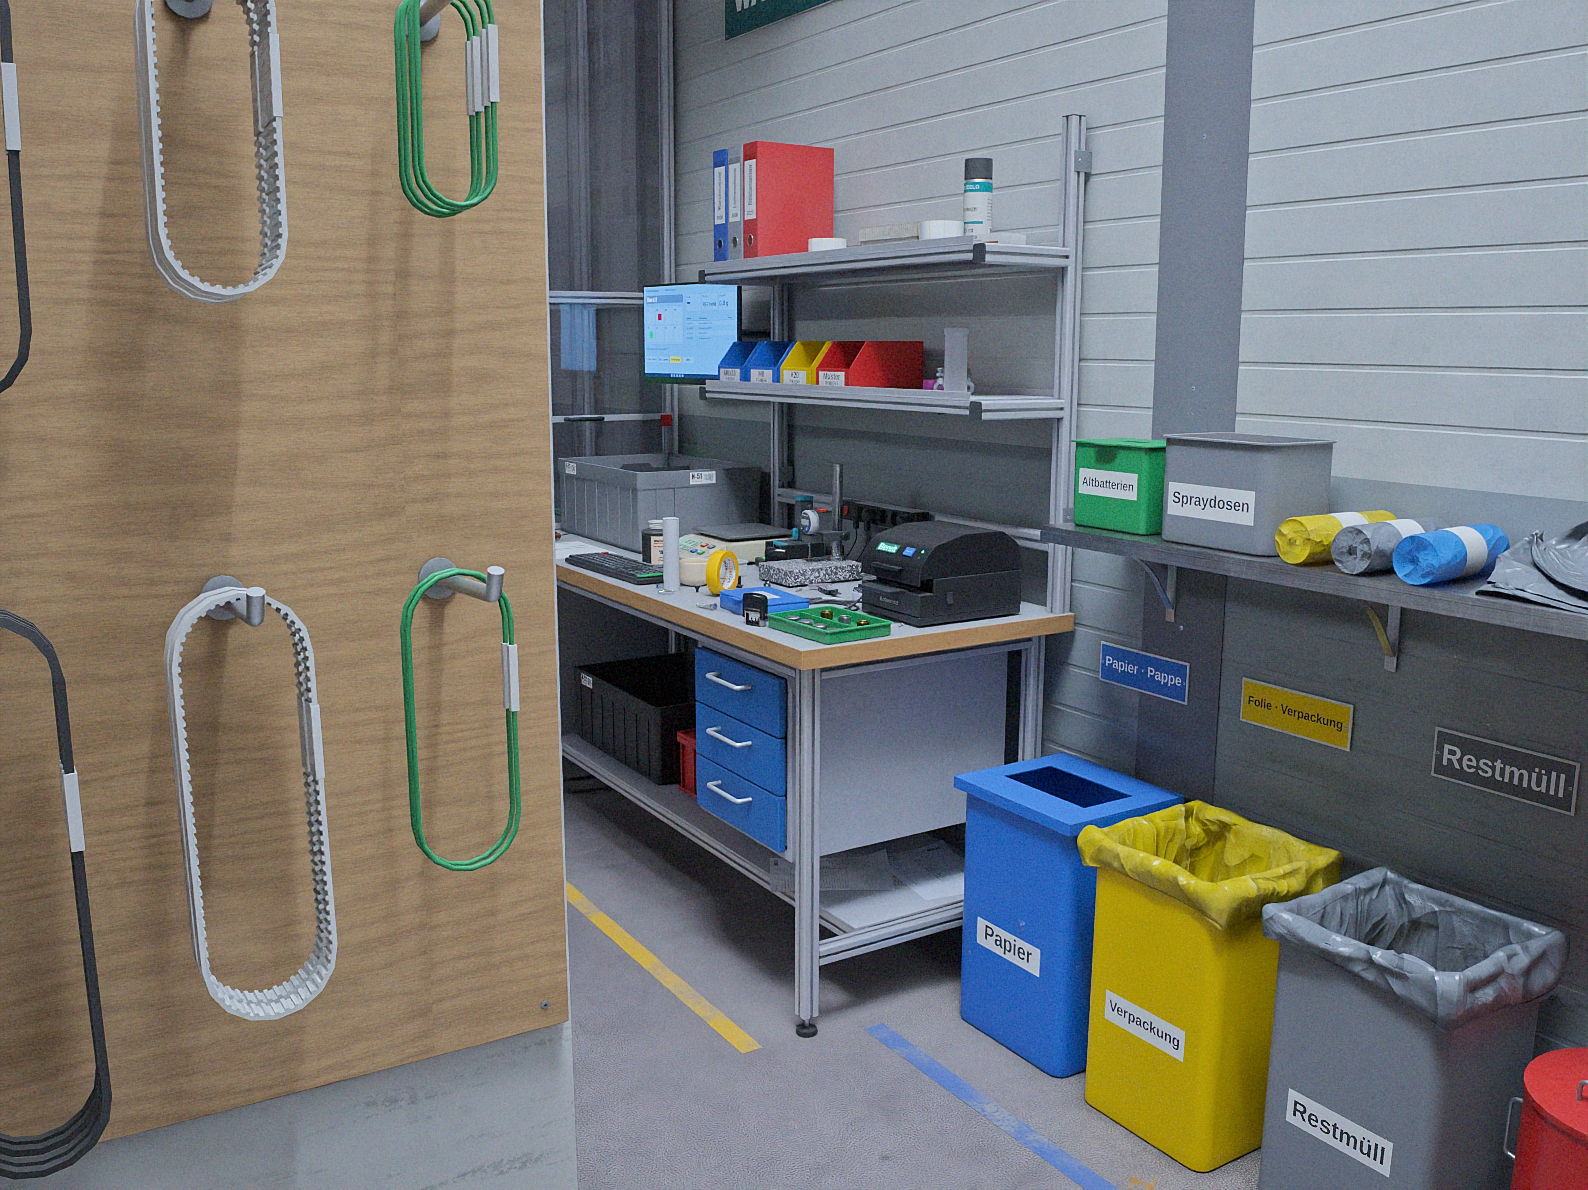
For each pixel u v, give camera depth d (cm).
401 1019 146.0
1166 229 276.0
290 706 134.7
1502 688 223.3
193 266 123.7
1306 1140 219.9
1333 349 245.4
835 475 349.9
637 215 481.3
